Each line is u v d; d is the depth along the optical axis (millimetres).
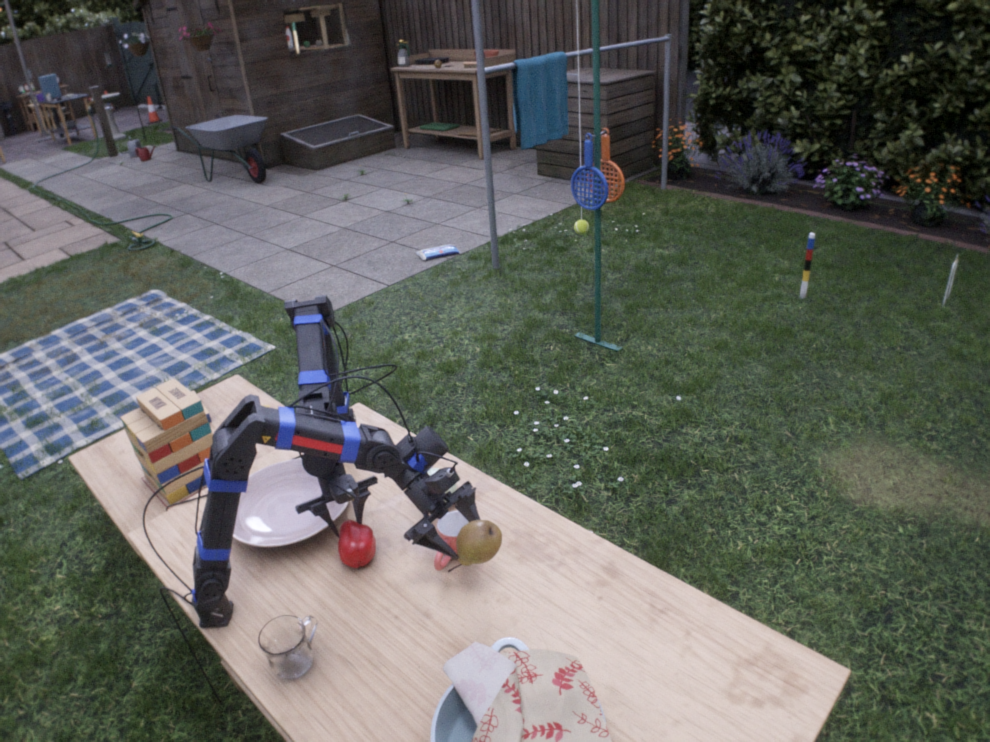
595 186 2822
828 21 4700
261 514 1429
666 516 2181
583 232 2968
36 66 12587
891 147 4636
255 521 1407
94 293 4288
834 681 996
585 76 5366
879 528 2042
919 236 4141
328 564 1302
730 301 3499
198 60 7091
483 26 6589
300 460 1537
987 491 2126
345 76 7362
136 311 3968
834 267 3795
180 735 1596
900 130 4756
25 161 9431
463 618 1170
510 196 5380
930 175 4220
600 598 1187
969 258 3805
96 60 13425
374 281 4060
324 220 5211
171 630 1894
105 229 5618
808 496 2200
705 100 5484
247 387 2266
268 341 3479
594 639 1112
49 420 2949
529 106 3825
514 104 3815
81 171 8094
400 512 1421
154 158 8234
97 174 7785
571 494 2310
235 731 1606
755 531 2087
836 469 2303
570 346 3203
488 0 6404
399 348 3307
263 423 1023
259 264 4479
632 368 2992
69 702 1678
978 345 2940
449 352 3236
